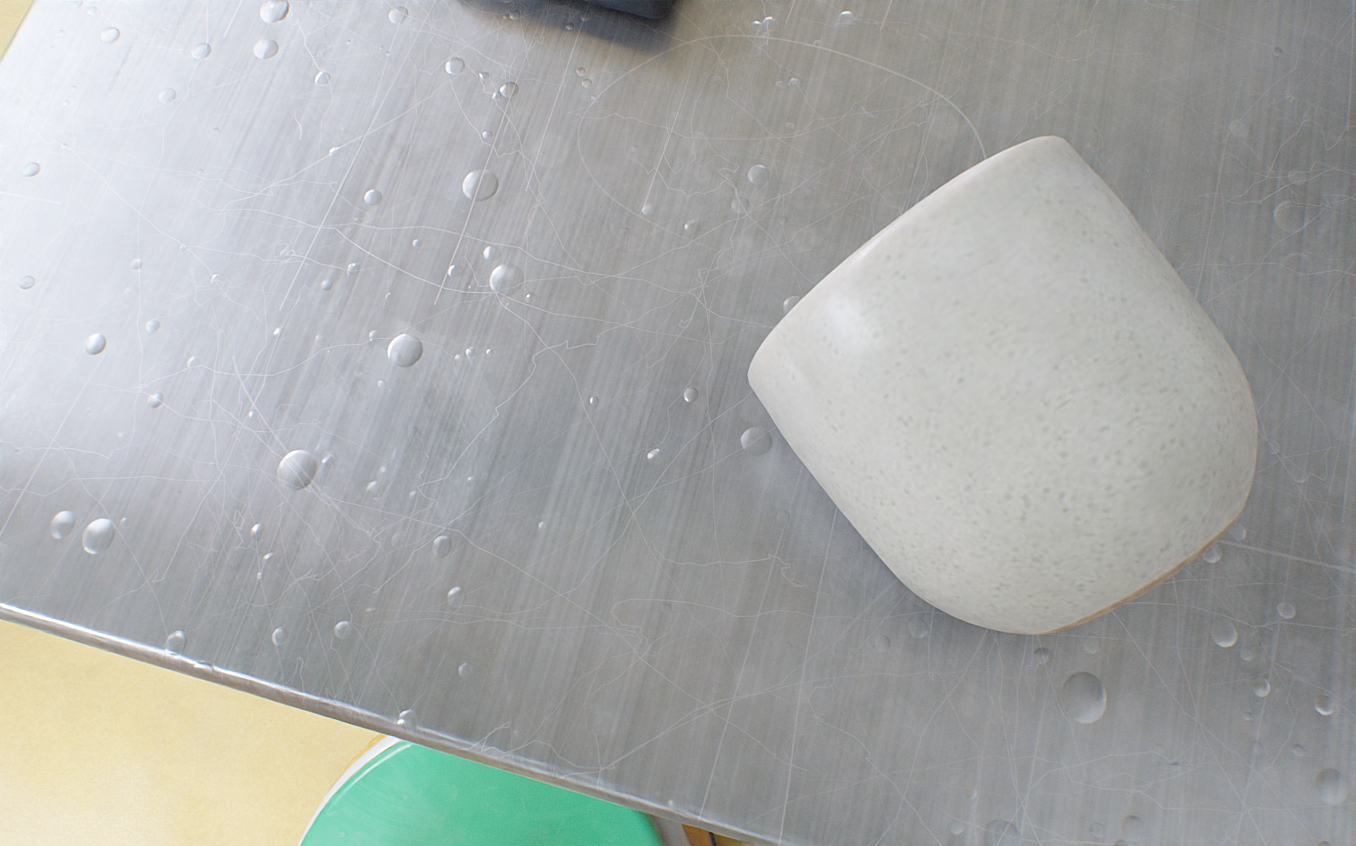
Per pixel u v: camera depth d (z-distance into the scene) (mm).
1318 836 147
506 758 156
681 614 162
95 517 171
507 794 794
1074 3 196
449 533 168
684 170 188
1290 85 188
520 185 188
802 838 151
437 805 794
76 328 183
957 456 115
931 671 157
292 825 965
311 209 189
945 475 116
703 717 157
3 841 972
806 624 160
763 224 183
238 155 193
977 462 114
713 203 185
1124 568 114
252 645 163
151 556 169
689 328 178
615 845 779
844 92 192
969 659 158
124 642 165
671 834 818
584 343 178
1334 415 167
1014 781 152
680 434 171
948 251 113
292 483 172
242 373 179
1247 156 183
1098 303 112
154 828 969
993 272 112
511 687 159
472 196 188
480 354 178
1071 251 113
